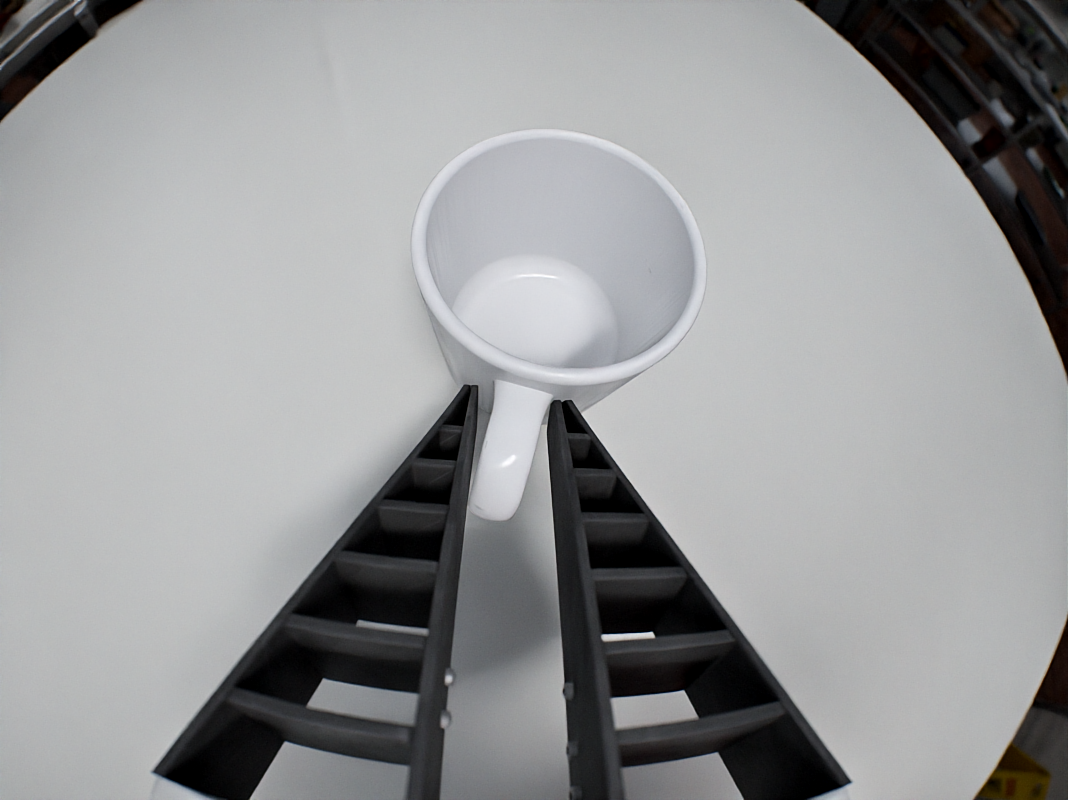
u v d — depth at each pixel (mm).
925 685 166
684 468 180
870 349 206
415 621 70
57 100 196
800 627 169
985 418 212
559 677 157
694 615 62
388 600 66
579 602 61
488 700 152
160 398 162
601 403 182
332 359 175
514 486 96
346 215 189
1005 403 220
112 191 181
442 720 50
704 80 240
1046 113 805
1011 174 2026
